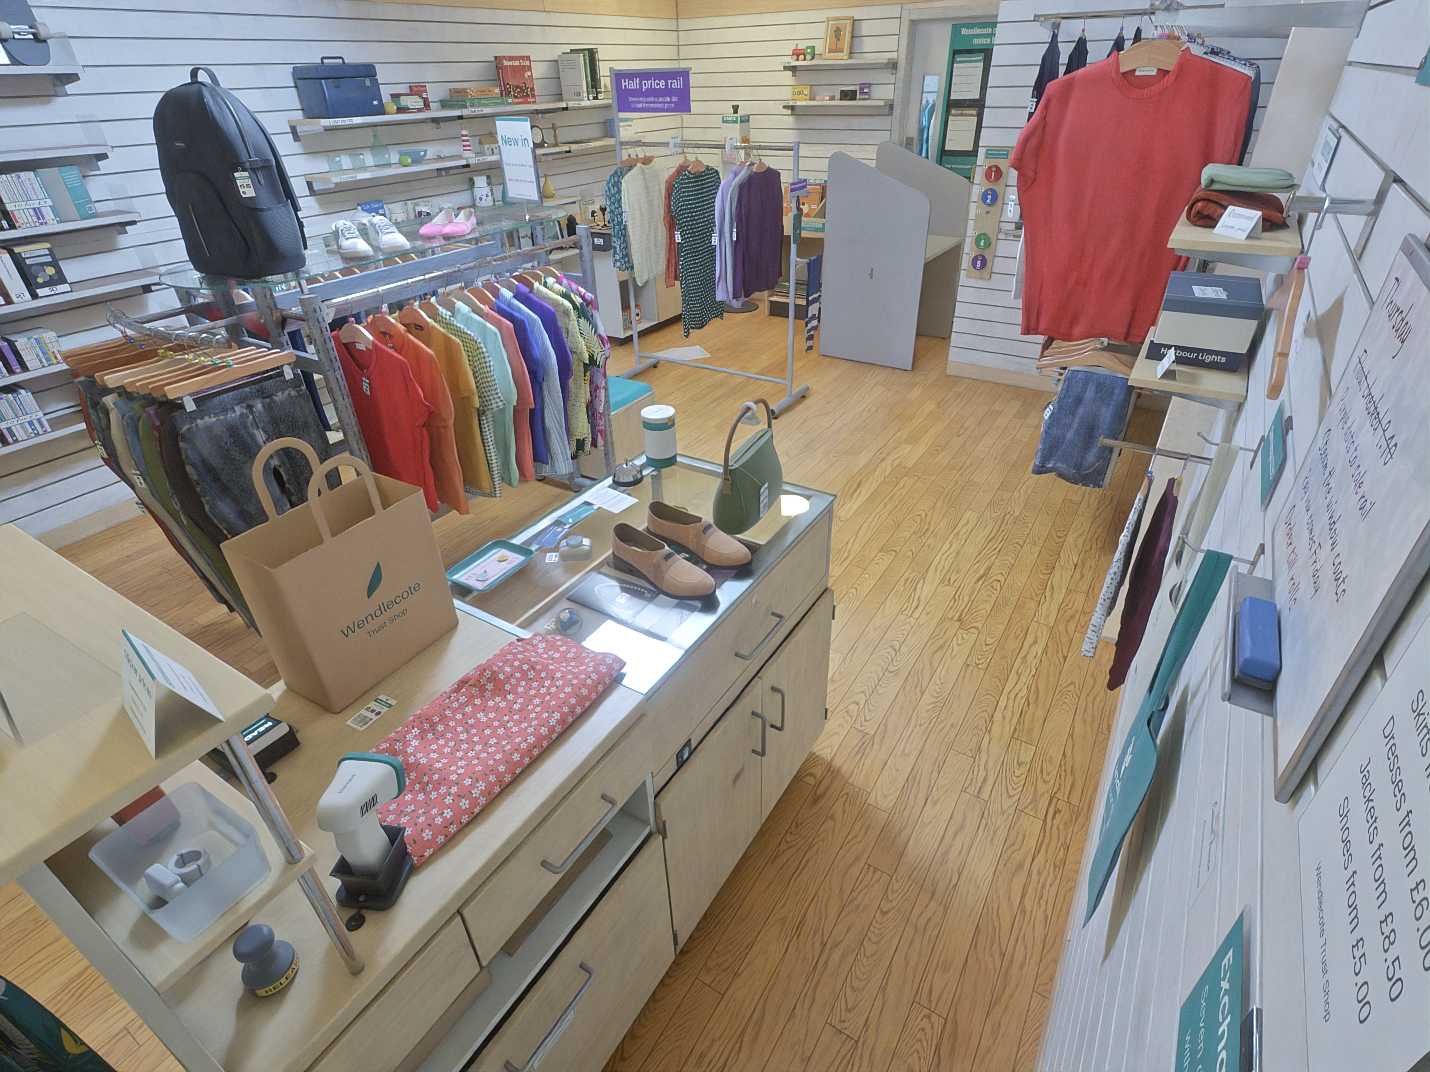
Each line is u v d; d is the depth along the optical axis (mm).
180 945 688
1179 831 884
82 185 3076
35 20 2850
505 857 1031
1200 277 1817
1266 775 614
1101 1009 1028
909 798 2146
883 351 5157
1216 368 1695
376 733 1195
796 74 5702
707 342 5777
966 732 2352
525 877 1073
